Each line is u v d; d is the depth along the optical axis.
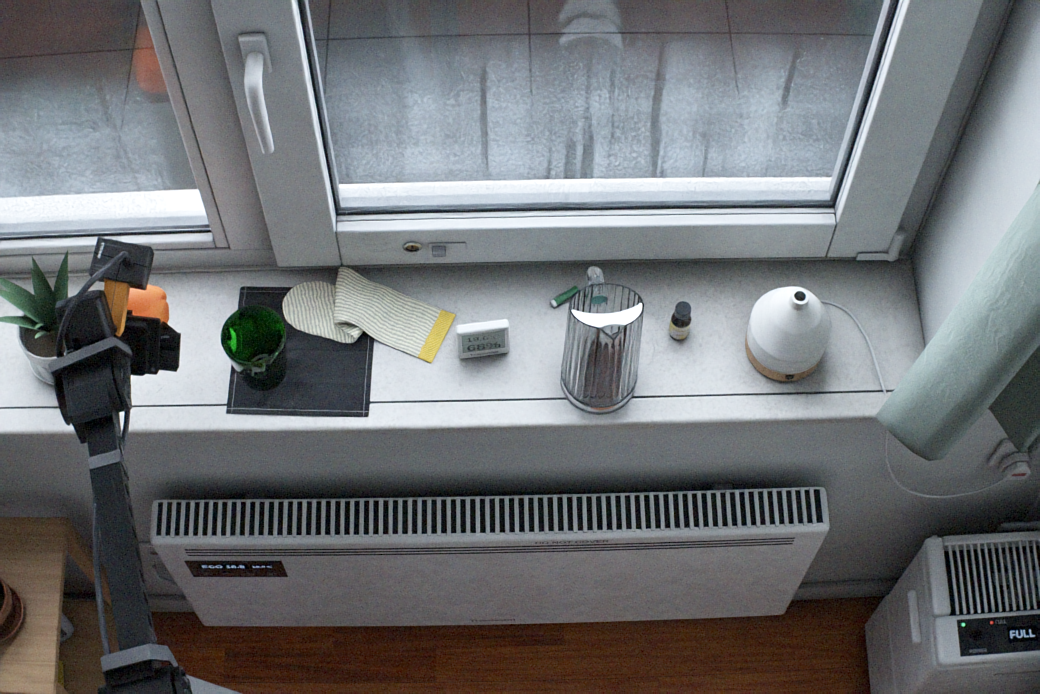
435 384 2.030
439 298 2.087
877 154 1.860
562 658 2.764
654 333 2.065
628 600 2.489
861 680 2.742
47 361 1.952
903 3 1.616
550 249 2.051
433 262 2.073
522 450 2.176
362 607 2.491
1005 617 2.288
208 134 1.824
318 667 2.753
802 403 2.019
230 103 1.770
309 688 2.734
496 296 2.089
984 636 2.275
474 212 2.011
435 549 2.246
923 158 1.869
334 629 2.786
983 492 2.388
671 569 2.356
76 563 2.586
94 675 2.606
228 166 1.887
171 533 2.212
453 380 2.032
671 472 2.264
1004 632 2.277
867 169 1.890
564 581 2.392
